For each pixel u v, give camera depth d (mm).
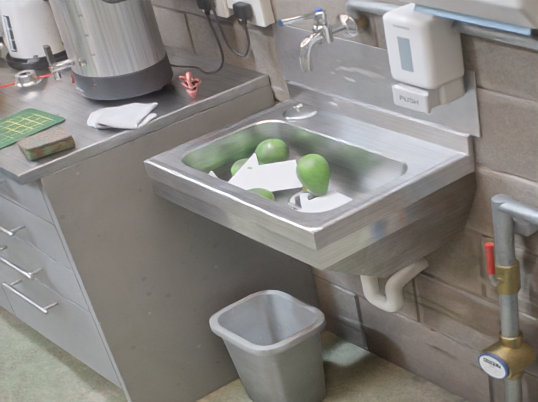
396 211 1973
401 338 2624
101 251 2320
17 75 2514
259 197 1995
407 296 2499
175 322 2538
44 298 2598
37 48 2601
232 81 2386
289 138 2281
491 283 2079
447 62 1872
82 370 2869
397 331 2620
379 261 2043
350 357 2767
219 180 2075
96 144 2199
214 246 2512
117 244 2338
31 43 2594
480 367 2436
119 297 2403
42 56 2614
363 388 2651
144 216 2351
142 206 2337
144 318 2474
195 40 2546
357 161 2147
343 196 2172
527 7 1576
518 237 2082
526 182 1979
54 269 2412
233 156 2276
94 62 2291
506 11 1606
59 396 2781
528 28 1652
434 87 1884
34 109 2394
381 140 2132
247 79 2385
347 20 2023
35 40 2590
